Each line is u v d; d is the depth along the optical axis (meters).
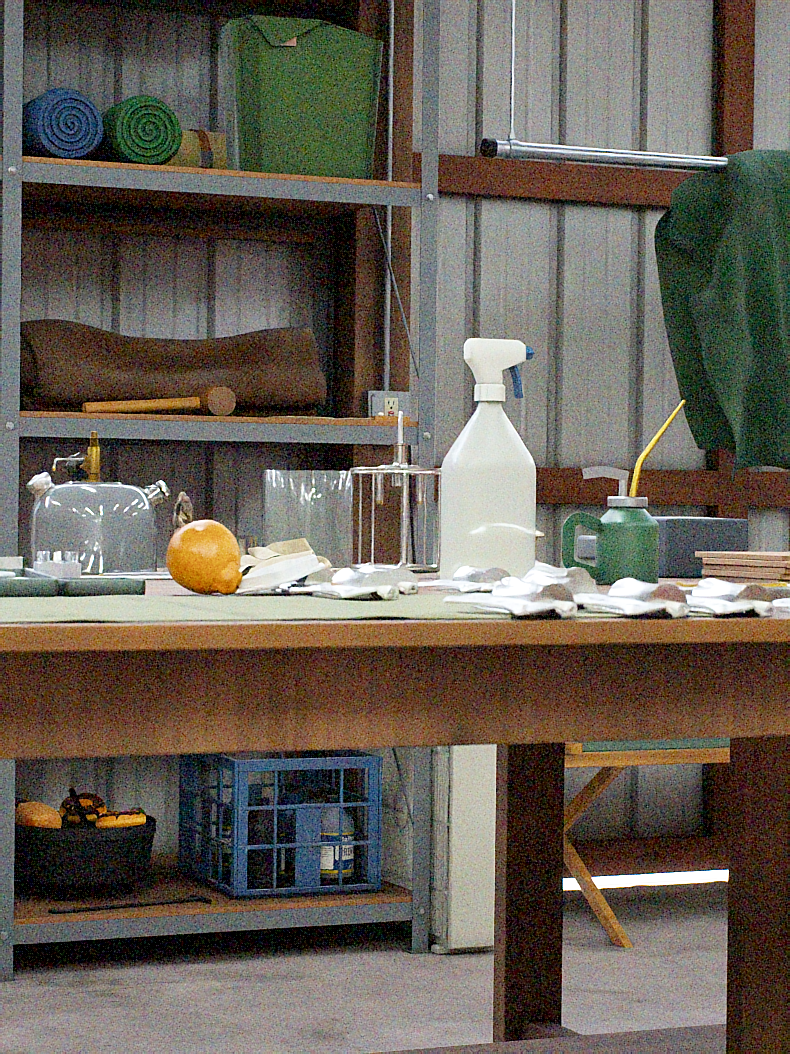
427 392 5.258
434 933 5.308
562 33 6.203
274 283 5.811
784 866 2.848
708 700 2.144
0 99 4.909
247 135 5.201
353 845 5.331
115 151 5.064
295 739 1.993
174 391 5.369
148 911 5.033
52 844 5.106
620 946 5.379
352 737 2.013
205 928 5.080
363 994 4.822
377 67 5.284
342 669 2.008
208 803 5.351
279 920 5.145
